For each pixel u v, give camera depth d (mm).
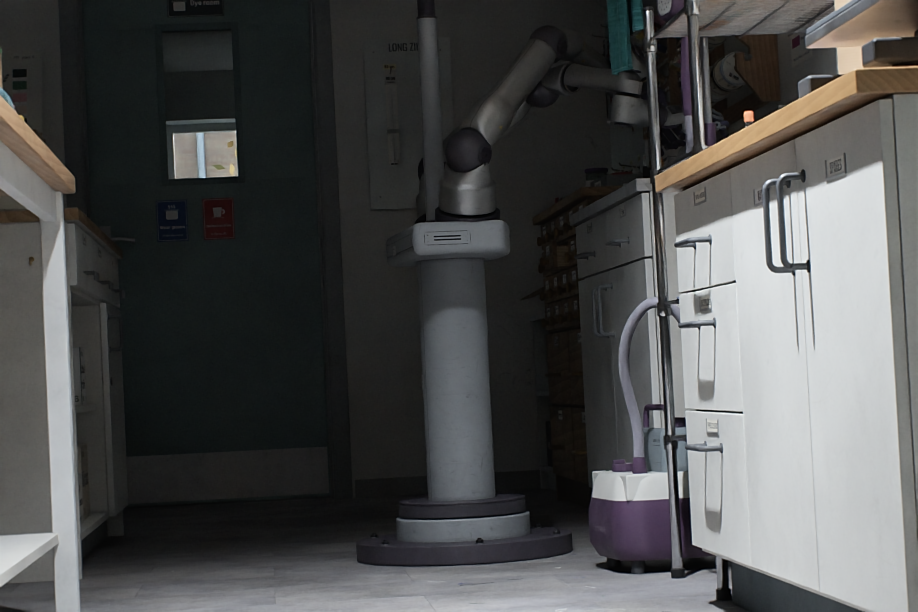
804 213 2941
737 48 5928
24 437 5010
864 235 2655
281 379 8008
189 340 7984
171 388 7970
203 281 7999
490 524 5000
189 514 7408
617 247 5376
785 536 3134
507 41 8060
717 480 3592
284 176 8043
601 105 8081
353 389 7950
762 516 3275
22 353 5018
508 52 8058
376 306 7972
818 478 2931
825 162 2815
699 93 3936
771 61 5467
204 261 8002
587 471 6368
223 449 7977
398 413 7961
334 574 4811
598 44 8090
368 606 4091
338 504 7567
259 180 8034
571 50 5151
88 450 5920
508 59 8057
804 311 2965
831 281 2818
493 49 8054
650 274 4999
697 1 3942
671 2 4538
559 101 8067
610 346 5554
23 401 5014
